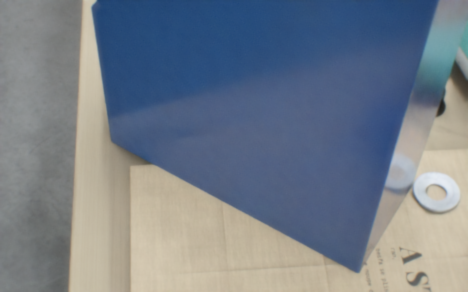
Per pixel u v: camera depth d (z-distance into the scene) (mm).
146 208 657
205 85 565
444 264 631
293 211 613
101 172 685
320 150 543
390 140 498
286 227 634
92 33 787
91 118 721
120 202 667
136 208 657
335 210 581
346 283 619
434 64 489
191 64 557
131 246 635
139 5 544
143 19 552
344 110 502
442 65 520
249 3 483
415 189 667
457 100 744
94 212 660
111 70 619
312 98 511
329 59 478
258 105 547
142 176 676
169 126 628
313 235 620
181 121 613
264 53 507
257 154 587
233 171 621
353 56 465
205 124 598
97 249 639
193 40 537
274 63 508
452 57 544
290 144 557
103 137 708
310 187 579
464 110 737
